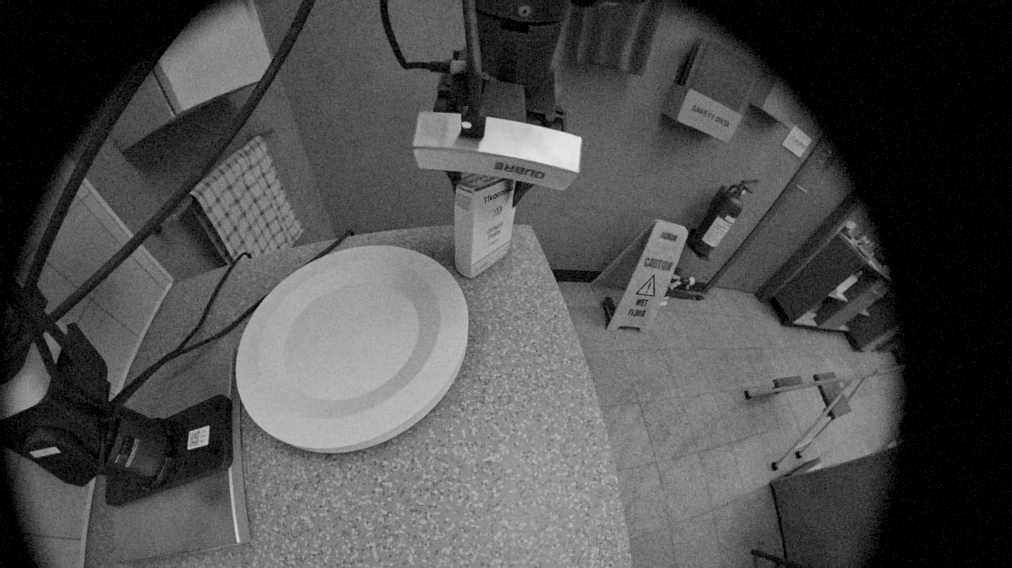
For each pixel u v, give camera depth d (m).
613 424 1.134
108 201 0.173
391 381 0.211
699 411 1.145
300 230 0.664
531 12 0.062
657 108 0.588
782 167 0.596
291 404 0.196
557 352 0.242
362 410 0.190
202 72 0.161
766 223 0.910
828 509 0.561
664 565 0.849
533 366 0.235
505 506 0.186
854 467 0.466
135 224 0.230
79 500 0.150
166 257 0.306
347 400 0.206
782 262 1.214
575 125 0.718
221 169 0.329
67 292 0.143
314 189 0.869
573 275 1.469
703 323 1.410
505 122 0.102
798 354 1.323
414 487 0.193
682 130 0.637
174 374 0.240
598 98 0.608
